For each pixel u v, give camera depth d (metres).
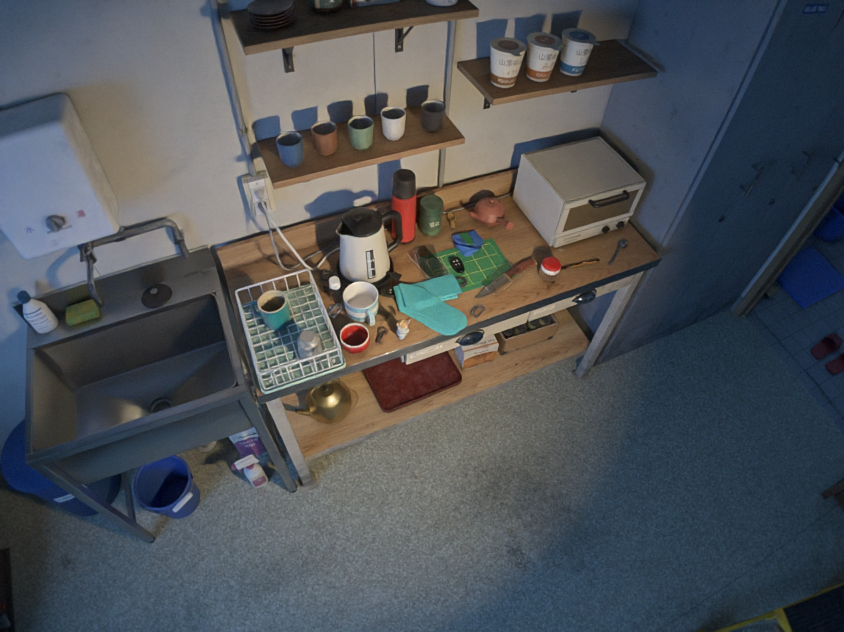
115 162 1.280
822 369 2.513
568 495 2.108
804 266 2.951
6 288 1.399
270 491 2.077
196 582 1.847
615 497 2.105
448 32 1.394
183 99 1.238
